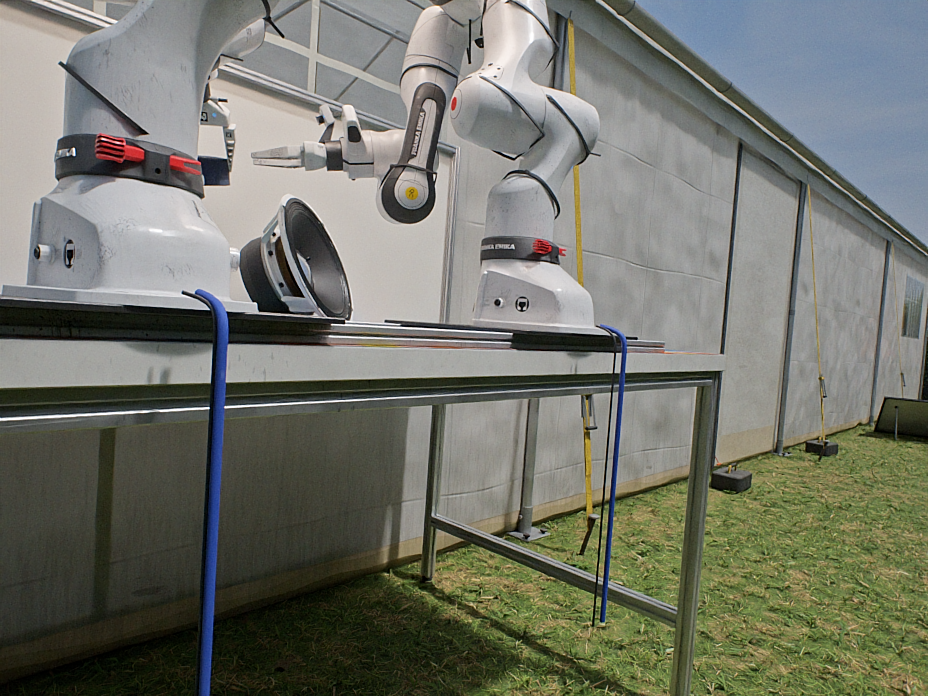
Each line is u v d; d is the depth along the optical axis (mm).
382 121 1644
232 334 519
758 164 3830
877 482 3713
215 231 515
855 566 2293
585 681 1400
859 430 6153
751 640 1669
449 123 1970
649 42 2729
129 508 1379
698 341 3429
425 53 1126
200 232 497
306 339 572
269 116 1432
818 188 4603
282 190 1471
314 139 1522
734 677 1480
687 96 3013
